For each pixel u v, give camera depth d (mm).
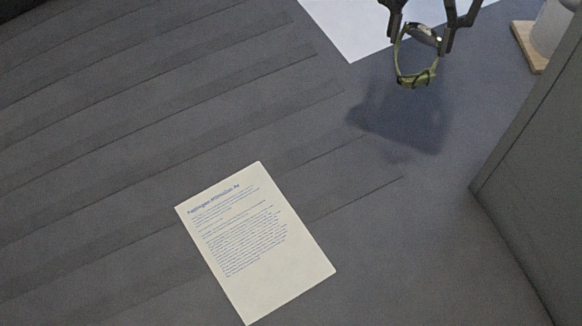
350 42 923
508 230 728
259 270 734
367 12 958
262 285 724
